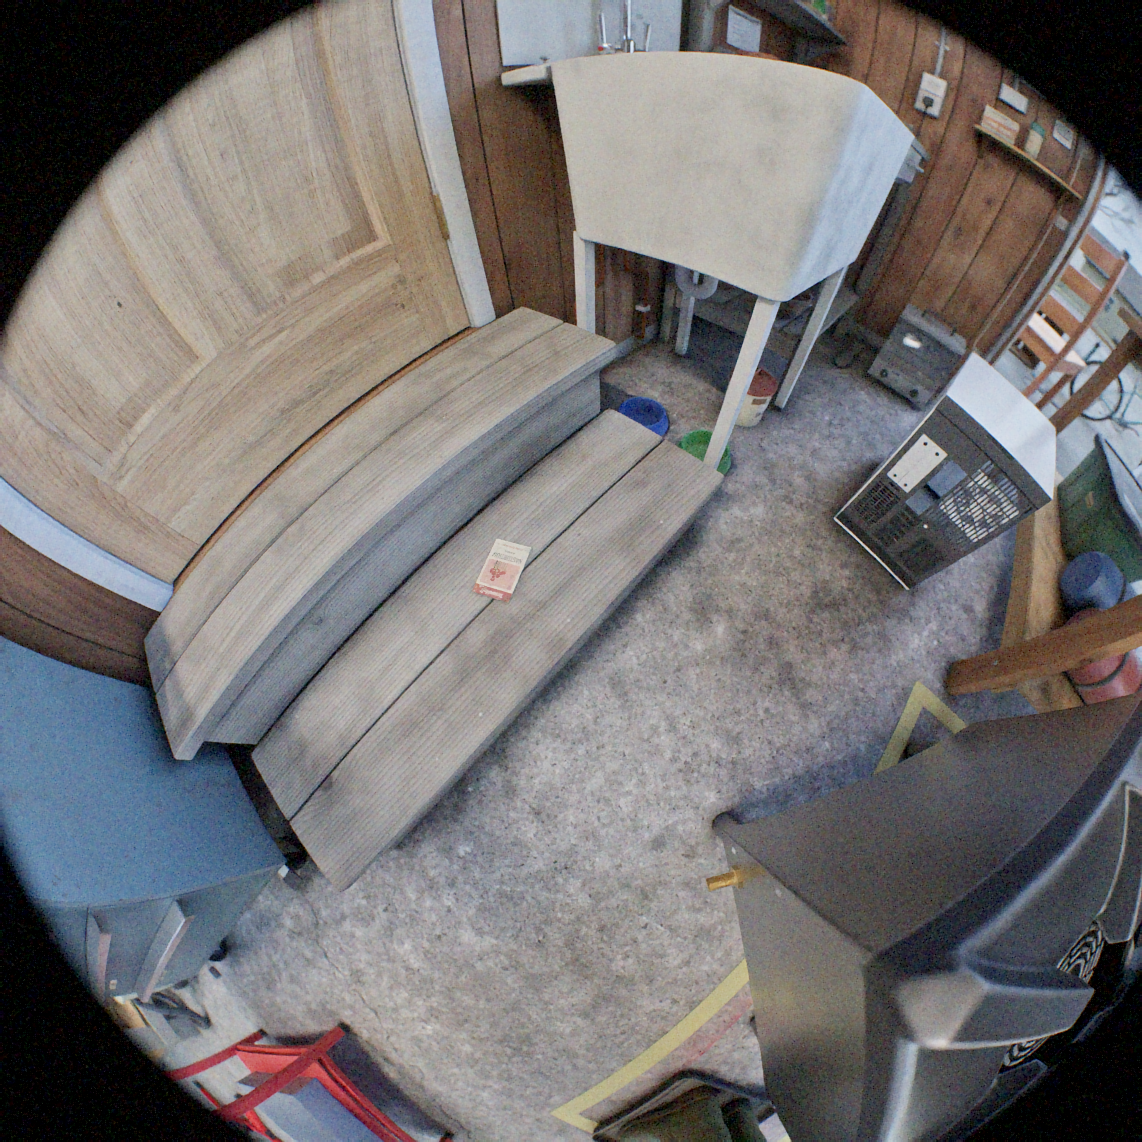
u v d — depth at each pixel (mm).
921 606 796
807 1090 158
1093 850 93
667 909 564
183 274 201
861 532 830
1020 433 445
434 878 580
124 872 157
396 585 623
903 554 758
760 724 702
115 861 154
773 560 847
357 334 493
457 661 578
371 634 595
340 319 450
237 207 197
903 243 836
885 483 691
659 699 726
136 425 266
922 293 937
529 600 619
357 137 235
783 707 714
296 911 513
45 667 181
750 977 377
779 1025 262
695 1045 427
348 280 412
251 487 499
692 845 613
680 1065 404
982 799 261
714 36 286
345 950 491
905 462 619
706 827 626
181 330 252
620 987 496
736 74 170
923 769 432
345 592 526
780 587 819
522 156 429
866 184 306
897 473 650
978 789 286
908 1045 71
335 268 383
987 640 753
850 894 222
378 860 586
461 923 545
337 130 208
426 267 497
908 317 879
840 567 840
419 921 540
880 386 1149
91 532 253
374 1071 340
